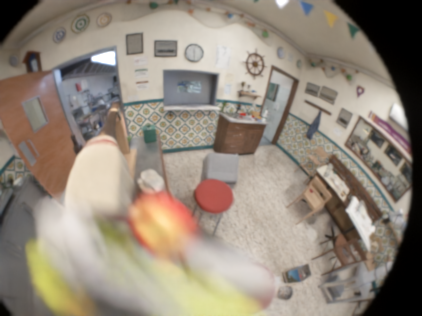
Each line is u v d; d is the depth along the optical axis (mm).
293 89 2049
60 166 1318
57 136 1236
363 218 555
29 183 754
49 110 977
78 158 341
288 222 1475
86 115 2654
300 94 1953
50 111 1002
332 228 1196
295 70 1617
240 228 1473
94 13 482
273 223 1492
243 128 2114
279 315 557
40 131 869
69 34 545
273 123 3163
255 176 2216
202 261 59
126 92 1565
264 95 2067
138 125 2023
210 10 822
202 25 1023
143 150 828
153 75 1498
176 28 1021
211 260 61
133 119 1918
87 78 2672
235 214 1632
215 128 2461
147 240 109
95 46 884
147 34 1009
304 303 549
